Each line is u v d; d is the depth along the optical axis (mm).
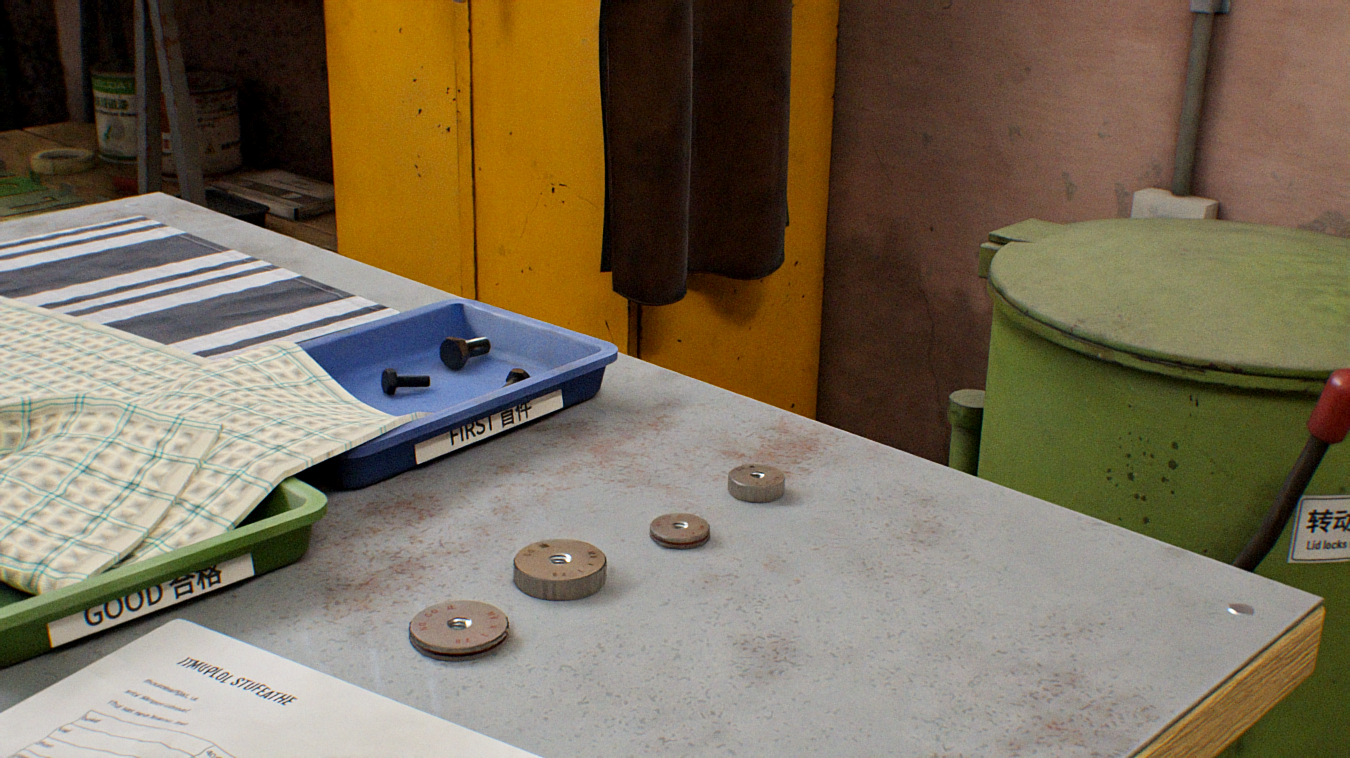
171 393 663
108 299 839
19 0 3612
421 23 2105
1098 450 1388
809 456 675
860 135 2150
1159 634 545
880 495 641
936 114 2061
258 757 461
